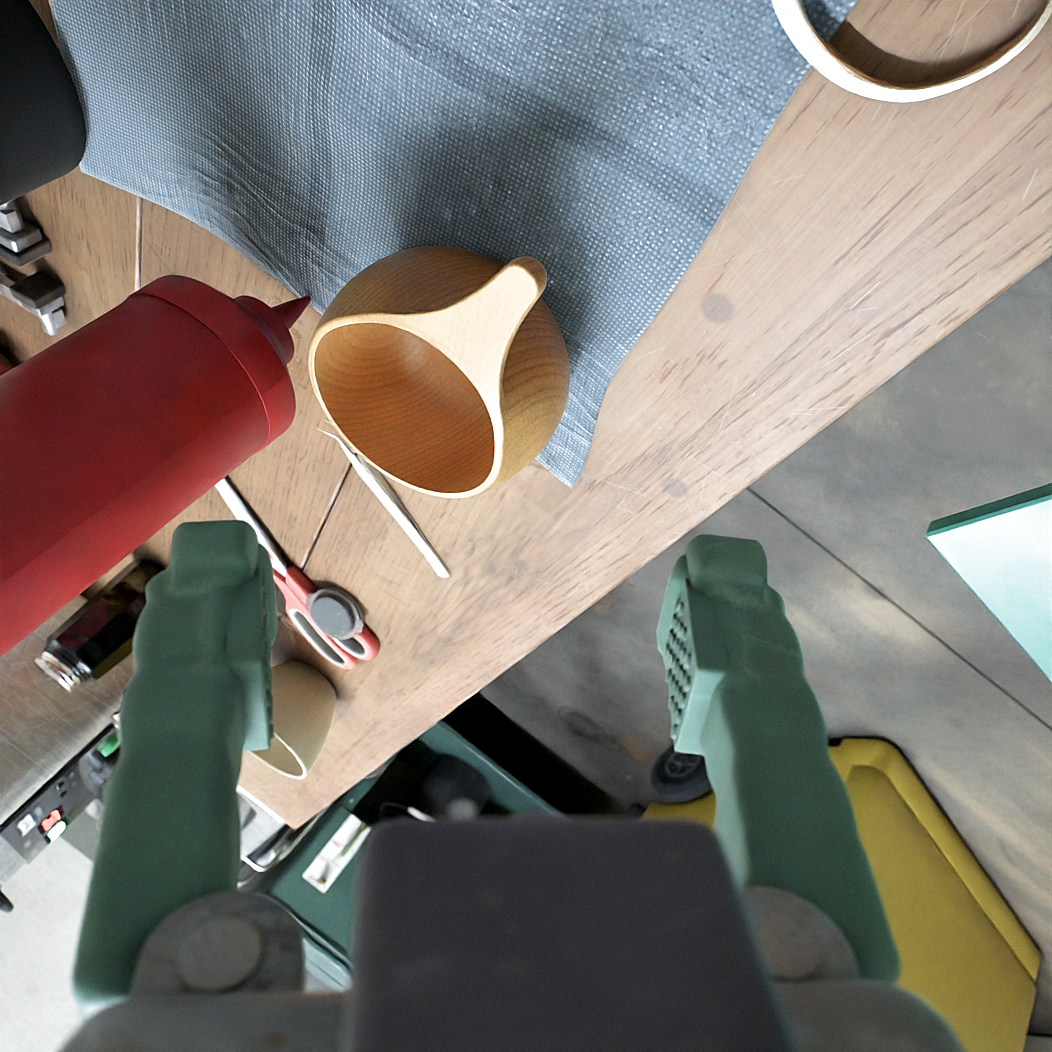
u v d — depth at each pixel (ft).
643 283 0.965
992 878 6.354
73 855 8.224
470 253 0.977
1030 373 3.727
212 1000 0.267
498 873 0.229
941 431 4.135
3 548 0.886
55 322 1.712
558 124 0.891
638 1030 0.195
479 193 1.002
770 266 0.877
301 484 1.707
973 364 3.832
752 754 0.439
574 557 1.392
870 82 0.699
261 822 4.270
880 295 0.837
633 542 1.288
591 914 0.220
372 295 0.938
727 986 0.206
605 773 8.571
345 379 1.117
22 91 1.165
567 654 7.396
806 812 0.406
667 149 0.847
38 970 7.739
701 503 1.158
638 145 0.860
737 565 0.550
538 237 1.000
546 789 9.630
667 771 6.944
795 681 0.492
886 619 5.155
